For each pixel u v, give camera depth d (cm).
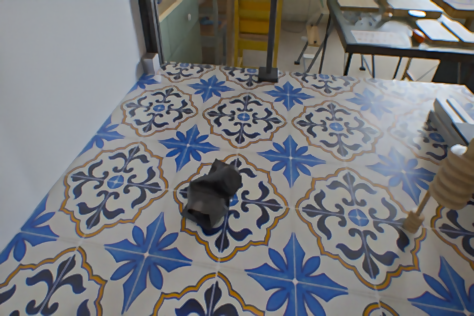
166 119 60.1
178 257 36.9
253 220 41.2
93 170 48.8
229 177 39.7
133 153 52.0
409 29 137.2
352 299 33.0
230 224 40.7
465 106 63.9
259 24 210.0
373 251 37.5
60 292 33.6
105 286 34.1
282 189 45.6
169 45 140.6
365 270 35.6
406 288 34.0
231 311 32.1
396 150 52.7
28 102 40.0
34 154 41.7
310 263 36.3
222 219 41.3
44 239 38.8
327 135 56.0
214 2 199.0
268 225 40.5
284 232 39.7
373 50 123.6
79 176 47.7
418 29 135.6
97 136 55.8
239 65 243.2
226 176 39.4
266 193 45.0
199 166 49.5
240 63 247.4
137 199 44.0
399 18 150.0
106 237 39.1
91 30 52.7
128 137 55.5
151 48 76.8
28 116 40.1
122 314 31.8
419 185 46.2
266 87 70.4
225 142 54.4
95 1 53.2
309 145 53.8
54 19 43.5
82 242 38.5
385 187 45.9
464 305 32.5
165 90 69.3
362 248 37.9
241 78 73.9
